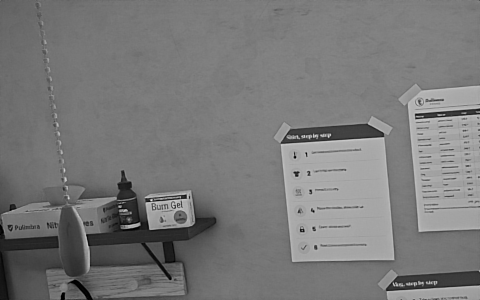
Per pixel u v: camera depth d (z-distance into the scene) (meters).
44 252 2.155
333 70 1.872
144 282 2.028
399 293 1.889
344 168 1.891
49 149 2.114
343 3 1.846
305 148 1.913
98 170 2.079
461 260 1.839
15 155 2.146
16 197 2.160
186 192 1.929
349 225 1.904
